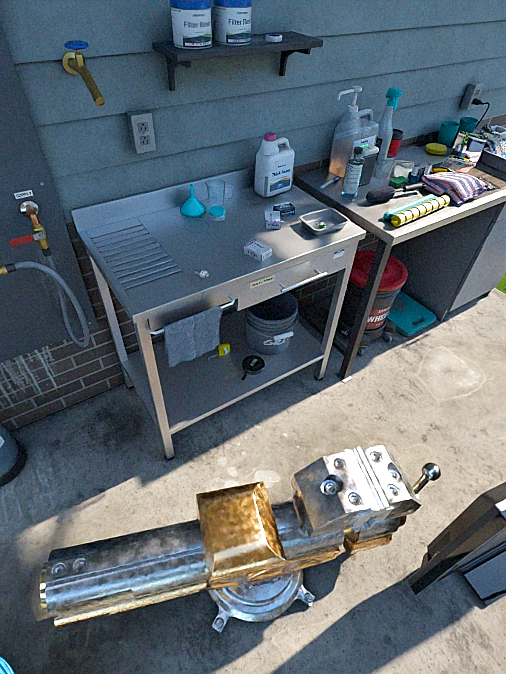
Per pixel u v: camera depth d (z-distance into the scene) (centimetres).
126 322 180.3
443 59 187.0
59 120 118.8
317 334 232.4
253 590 133.4
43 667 125.2
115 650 128.7
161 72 126.4
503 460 180.1
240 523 114.0
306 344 198.5
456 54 189.7
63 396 187.0
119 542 114.7
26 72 108.7
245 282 129.1
